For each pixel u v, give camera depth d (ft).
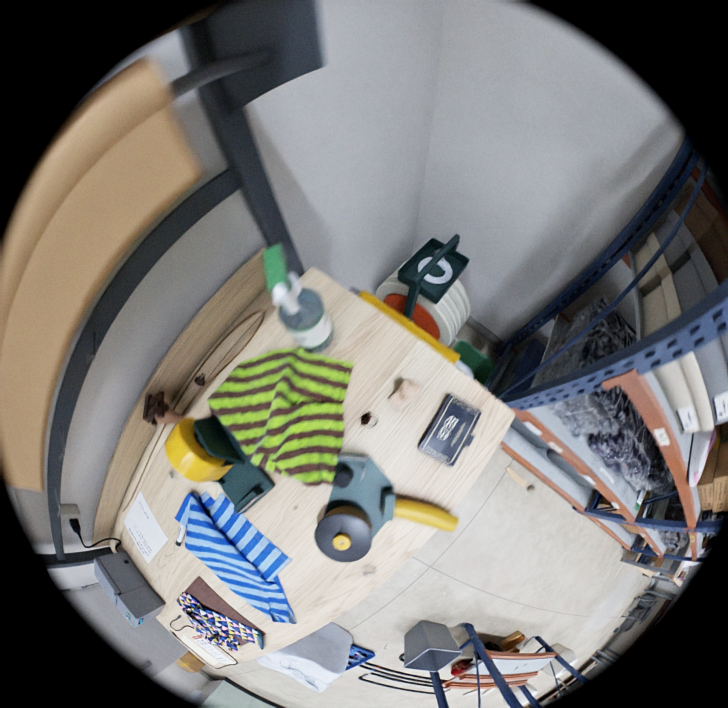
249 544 0.977
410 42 0.526
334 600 0.877
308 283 1.560
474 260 2.998
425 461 1.176
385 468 1.171
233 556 0.881
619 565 1.847
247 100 0.351
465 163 1.835
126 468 0.993
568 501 2.838
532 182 1.499
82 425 0.606
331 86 0.721
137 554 0.786
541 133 0.979
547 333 2.935
